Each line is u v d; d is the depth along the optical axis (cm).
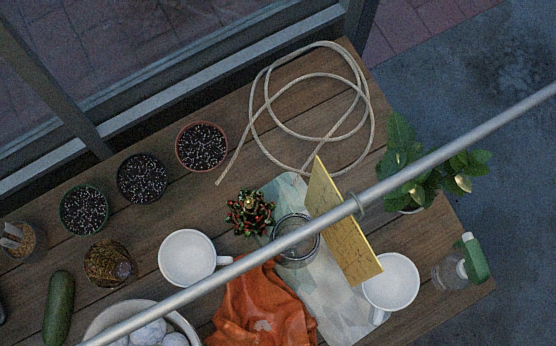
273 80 123.9
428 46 211.9
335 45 124.7
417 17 214.4
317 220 44.8
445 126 205.7
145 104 122.7
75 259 116.0
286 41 125.8
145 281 115.3
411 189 97.0
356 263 57.5
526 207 199.9
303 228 44.7
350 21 132.3
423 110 206.9
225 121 122.0
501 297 193.5
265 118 122.2
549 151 204.2
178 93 123.2
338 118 122.3
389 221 118.0
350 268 62.0
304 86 123.6
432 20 214.1
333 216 44.8
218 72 124.2
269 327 113.0
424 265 116.2
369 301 107.6
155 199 110.8
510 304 193.0
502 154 203.8
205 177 119.6
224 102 122.8
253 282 112.7
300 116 122.3
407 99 207.6
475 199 200.5
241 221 108.1
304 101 123.0
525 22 214.7
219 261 109.9
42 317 113.5
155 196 112.0
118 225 117.5
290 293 112.9
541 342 190.2
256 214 107.3
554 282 194.5
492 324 191.7
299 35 126.2
